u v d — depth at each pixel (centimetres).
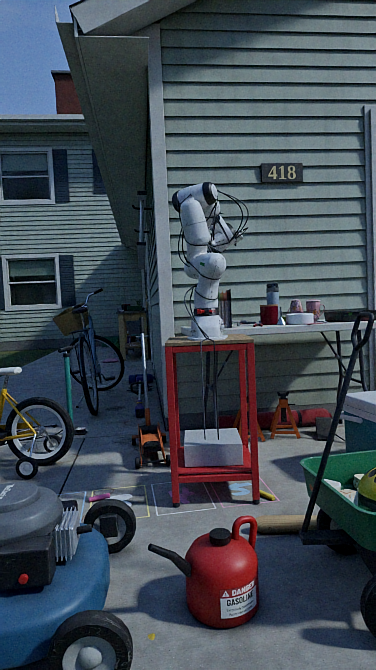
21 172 1278.4
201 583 115.2
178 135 293.8
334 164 305.3
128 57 276.7
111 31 271.4
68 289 1078.0
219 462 191.3
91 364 389.0
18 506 115.1
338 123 304.7
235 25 293.1
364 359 316.4
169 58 289.7
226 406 306.7
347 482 144.4
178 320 300.5
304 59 299.5
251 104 297.7
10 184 1276.9
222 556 117.4
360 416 209.4
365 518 105.8
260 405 309.2
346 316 249.4
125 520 152.4
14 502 114.9
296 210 304.5
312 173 304.6
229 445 190.8
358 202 309.5
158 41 287.2
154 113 289.4
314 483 125.5
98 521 152.2
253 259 303.2
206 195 192.7
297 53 299.2
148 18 278.6
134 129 386.9
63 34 263.0
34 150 1052.6
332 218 308.2
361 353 261.3
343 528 117.0
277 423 293.1
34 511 114.9
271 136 300.5
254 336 306.5
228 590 113.3
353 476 144.9
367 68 305.3
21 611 102.0
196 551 121.1
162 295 296.6
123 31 277.7
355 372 316.5
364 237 311.1
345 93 303.8
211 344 181.6
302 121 302.1
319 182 306.1
